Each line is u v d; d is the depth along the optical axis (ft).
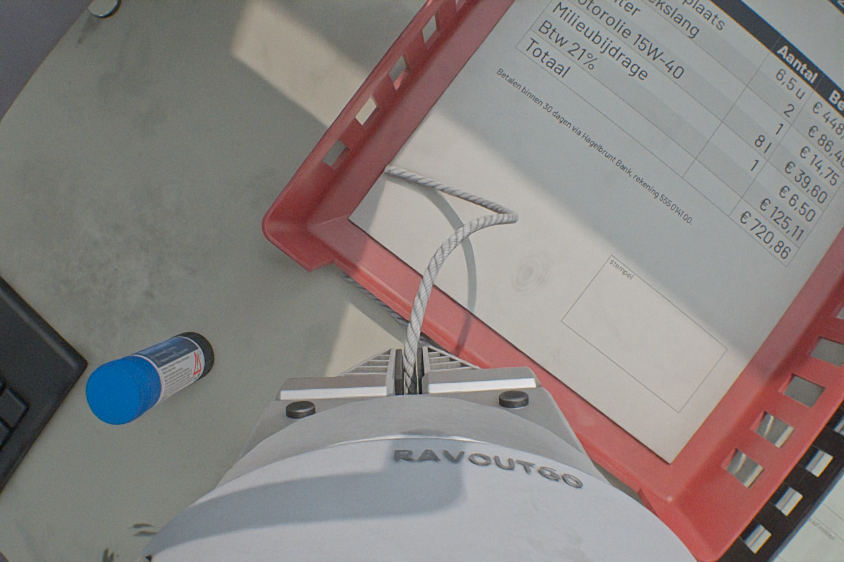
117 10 1.152
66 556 1.218
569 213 1.118
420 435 0.264
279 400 0.480
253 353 1.175
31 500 1.214
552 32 1.102
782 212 1.100
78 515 1.211
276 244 0.948
